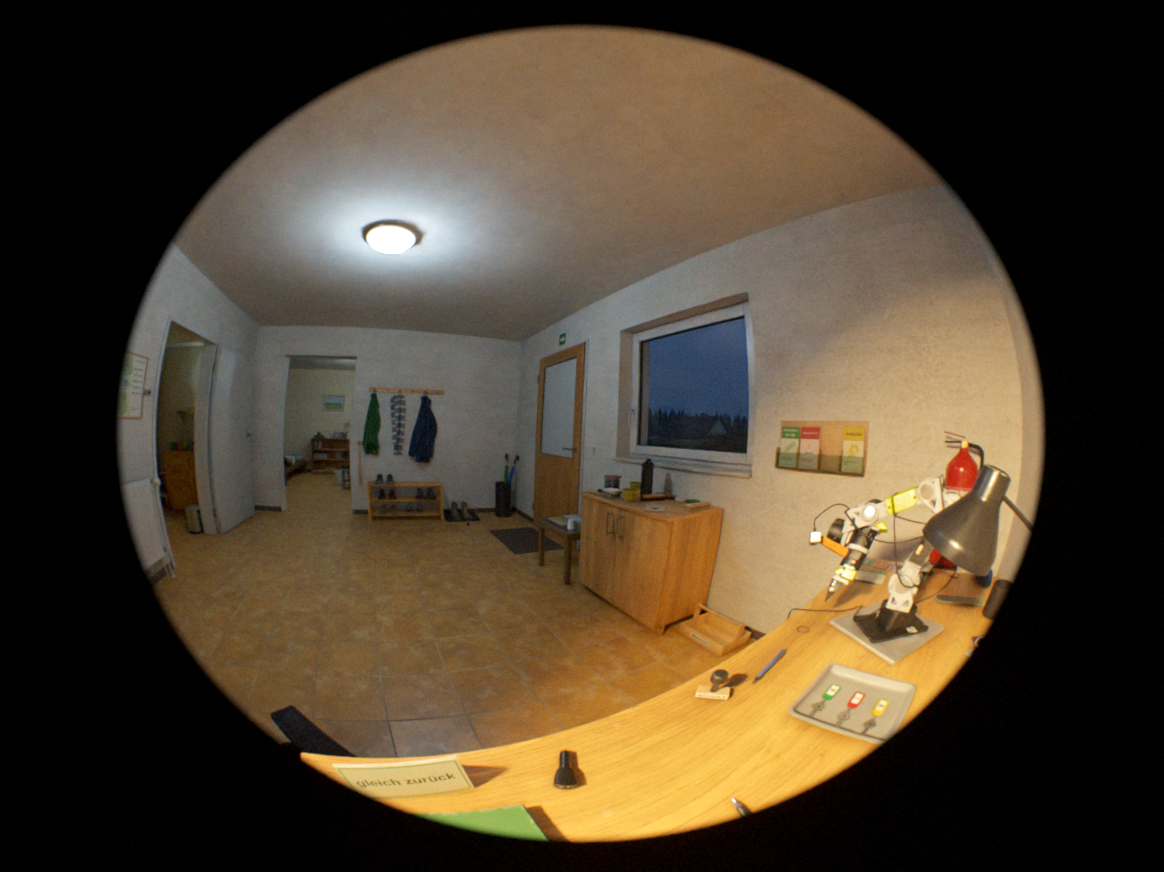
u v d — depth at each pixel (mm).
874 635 419
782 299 1452
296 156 642
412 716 790
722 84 495
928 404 852
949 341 733
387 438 3766
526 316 3464
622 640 1567
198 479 1737
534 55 426
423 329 3818
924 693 187
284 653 881
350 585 1811
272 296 2089
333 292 2336
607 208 1484
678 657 1366
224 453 2097
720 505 1808
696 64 419
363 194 1123
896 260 865
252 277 1622
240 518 2309
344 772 119
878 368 1051
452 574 2327
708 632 1578
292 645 970
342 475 4856
